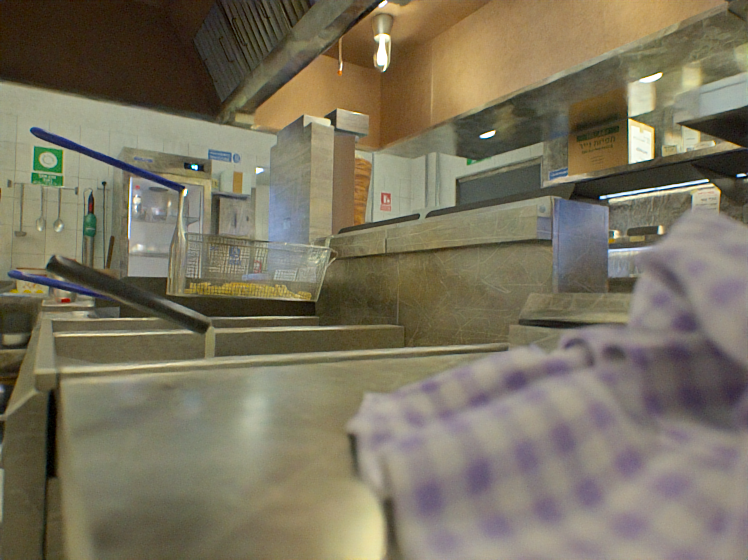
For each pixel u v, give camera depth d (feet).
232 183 14.617
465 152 12.945
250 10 7.454
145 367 1.494
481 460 0.540
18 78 8.226
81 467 0.689
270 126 10.651
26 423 1.338
